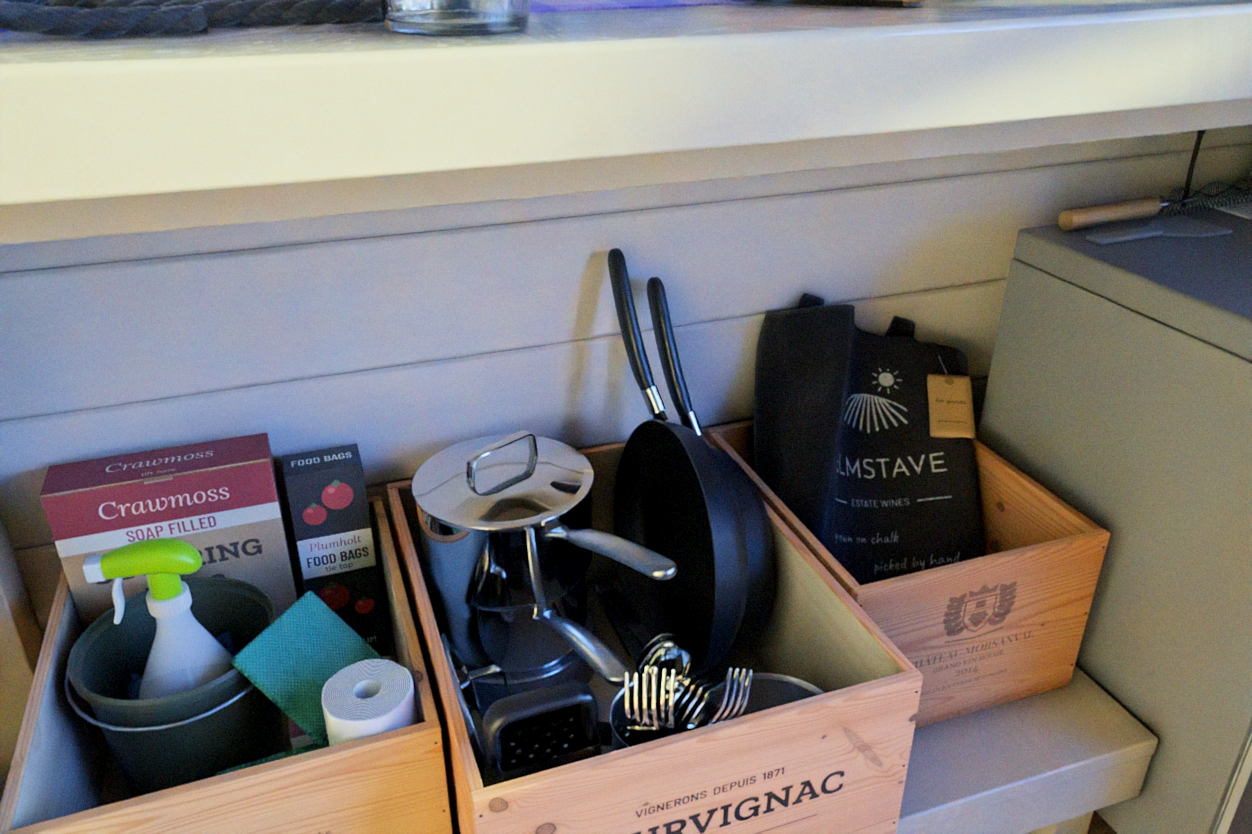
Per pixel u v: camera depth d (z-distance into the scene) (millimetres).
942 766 978
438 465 1011
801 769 805
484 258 1017
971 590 954
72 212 468
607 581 1198
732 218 1095
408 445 1083
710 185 1069
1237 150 1305
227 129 354
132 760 860
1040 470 1121
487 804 700
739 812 802
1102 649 1077
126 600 929
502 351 1076
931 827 947
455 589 966
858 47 423
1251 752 930
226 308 951
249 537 978
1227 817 968
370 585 1062
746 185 1084
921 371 1198
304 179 371
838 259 1167
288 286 962
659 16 471
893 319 1229
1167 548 971
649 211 1060
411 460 1092
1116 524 1028
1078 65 466
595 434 1160
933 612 949
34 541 990
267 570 1001
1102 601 1065
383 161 377
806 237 1139
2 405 923
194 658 853
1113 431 1011
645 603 1156
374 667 820
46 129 336
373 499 1074
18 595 963
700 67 403
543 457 1012
